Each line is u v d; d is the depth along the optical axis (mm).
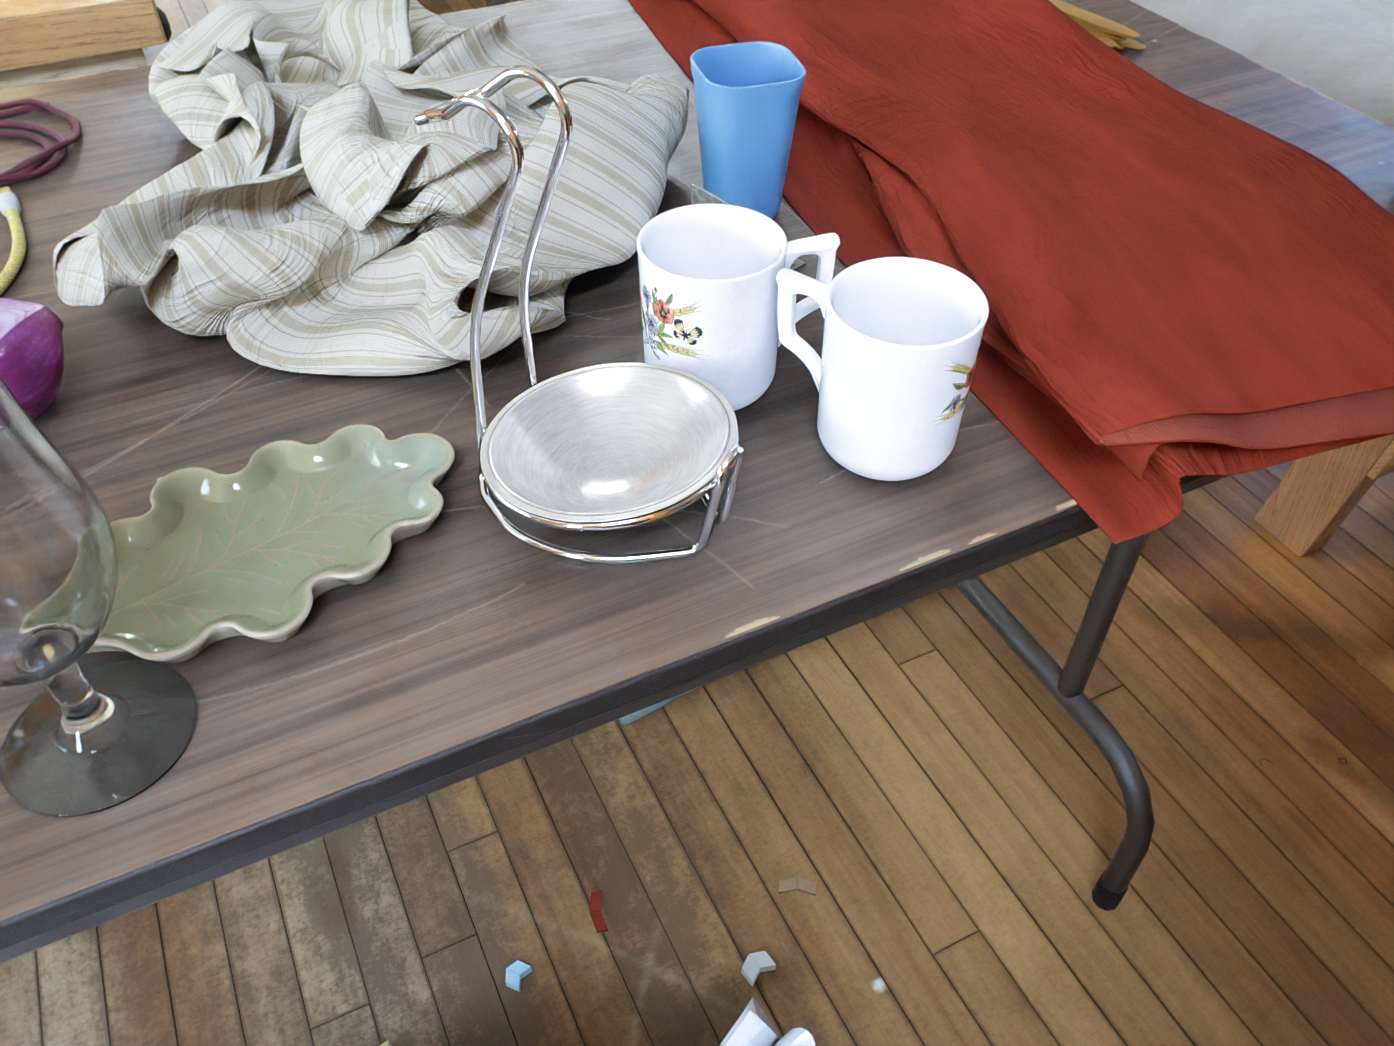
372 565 493
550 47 940
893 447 528
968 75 793
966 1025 1085
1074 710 1102
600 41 950
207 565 506
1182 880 1194
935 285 538
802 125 813
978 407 598
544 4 1010
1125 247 627
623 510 473
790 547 523
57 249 623
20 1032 1074
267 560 509
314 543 517
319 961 1126
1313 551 1539
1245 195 674
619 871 1198
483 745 449
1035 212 641
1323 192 696
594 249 667
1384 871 1202
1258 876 1198
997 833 1233
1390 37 1098
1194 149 714
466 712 455
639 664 473
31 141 814
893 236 704
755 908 1169
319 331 626
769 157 690
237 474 535
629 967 1124
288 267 596
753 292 532
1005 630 1172
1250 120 849
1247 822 1244
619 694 469
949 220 641
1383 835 1233
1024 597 1482
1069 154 708
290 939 1142
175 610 487
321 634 484
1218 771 1291
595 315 658
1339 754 1308
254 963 1124
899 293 548
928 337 558
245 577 501
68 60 968
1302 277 603
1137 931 1153
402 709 456
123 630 477
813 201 751
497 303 644
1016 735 1325
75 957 1127
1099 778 1284
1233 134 747
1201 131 744
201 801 425
